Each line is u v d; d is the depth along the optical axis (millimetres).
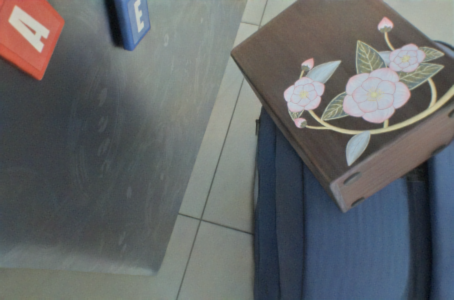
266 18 810
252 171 678
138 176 377
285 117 183
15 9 157
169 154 468
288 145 311
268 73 196
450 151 227
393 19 180
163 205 500
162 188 474
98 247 324
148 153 390
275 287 351
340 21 190
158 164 433
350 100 173
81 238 288
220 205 656
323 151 170
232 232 637
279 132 365
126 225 378
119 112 298
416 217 234
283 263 322
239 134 707
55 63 206
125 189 351
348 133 168
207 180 674
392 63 172
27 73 175
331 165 166
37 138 206
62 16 203
